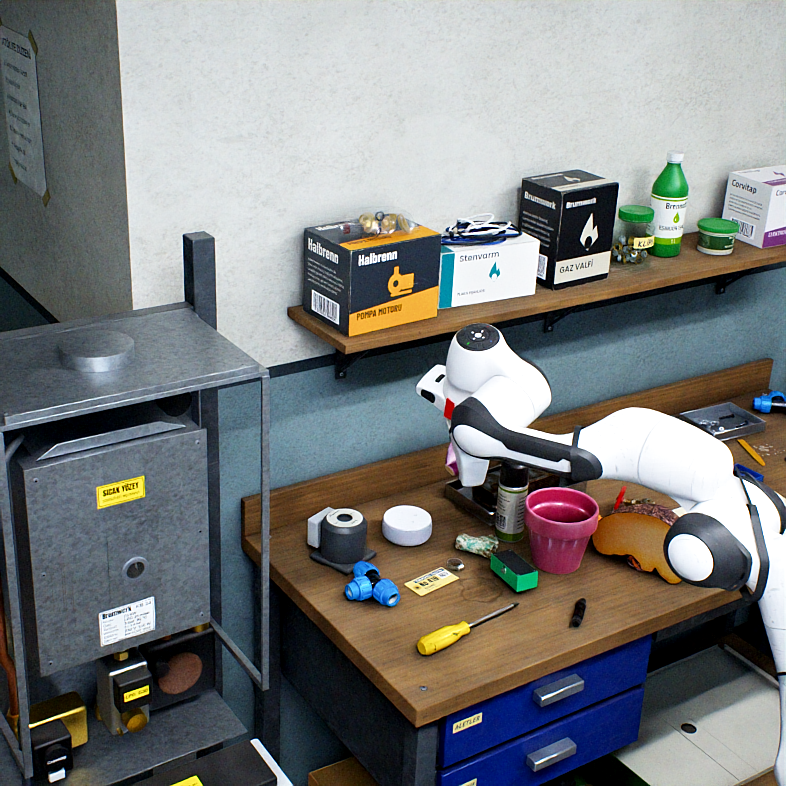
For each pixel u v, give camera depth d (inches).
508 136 97.20
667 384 118.80
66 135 88.92
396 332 87.90
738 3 105.53
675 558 68.26
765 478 109.07
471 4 90.80
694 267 103.72
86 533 69.90
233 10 80.87
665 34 102.30
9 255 107.01
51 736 76.68
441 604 89.35
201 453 72.17
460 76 92.60
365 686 89.36
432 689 80.63
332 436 98.60
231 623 100.01
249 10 81.47
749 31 107.47
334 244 85.55
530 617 88.39
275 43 83.34
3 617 74.41
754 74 109.79
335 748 112.21
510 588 91.60
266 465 72.61
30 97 93.63
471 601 89.86
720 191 113.04
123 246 83.92
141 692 77.14
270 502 96.59
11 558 65.61
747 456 112.76
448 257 91.00
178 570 74.40
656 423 70.96
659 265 103.85
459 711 82.26
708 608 92.51
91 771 79.80
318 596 89.60
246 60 82.63
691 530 67.49
